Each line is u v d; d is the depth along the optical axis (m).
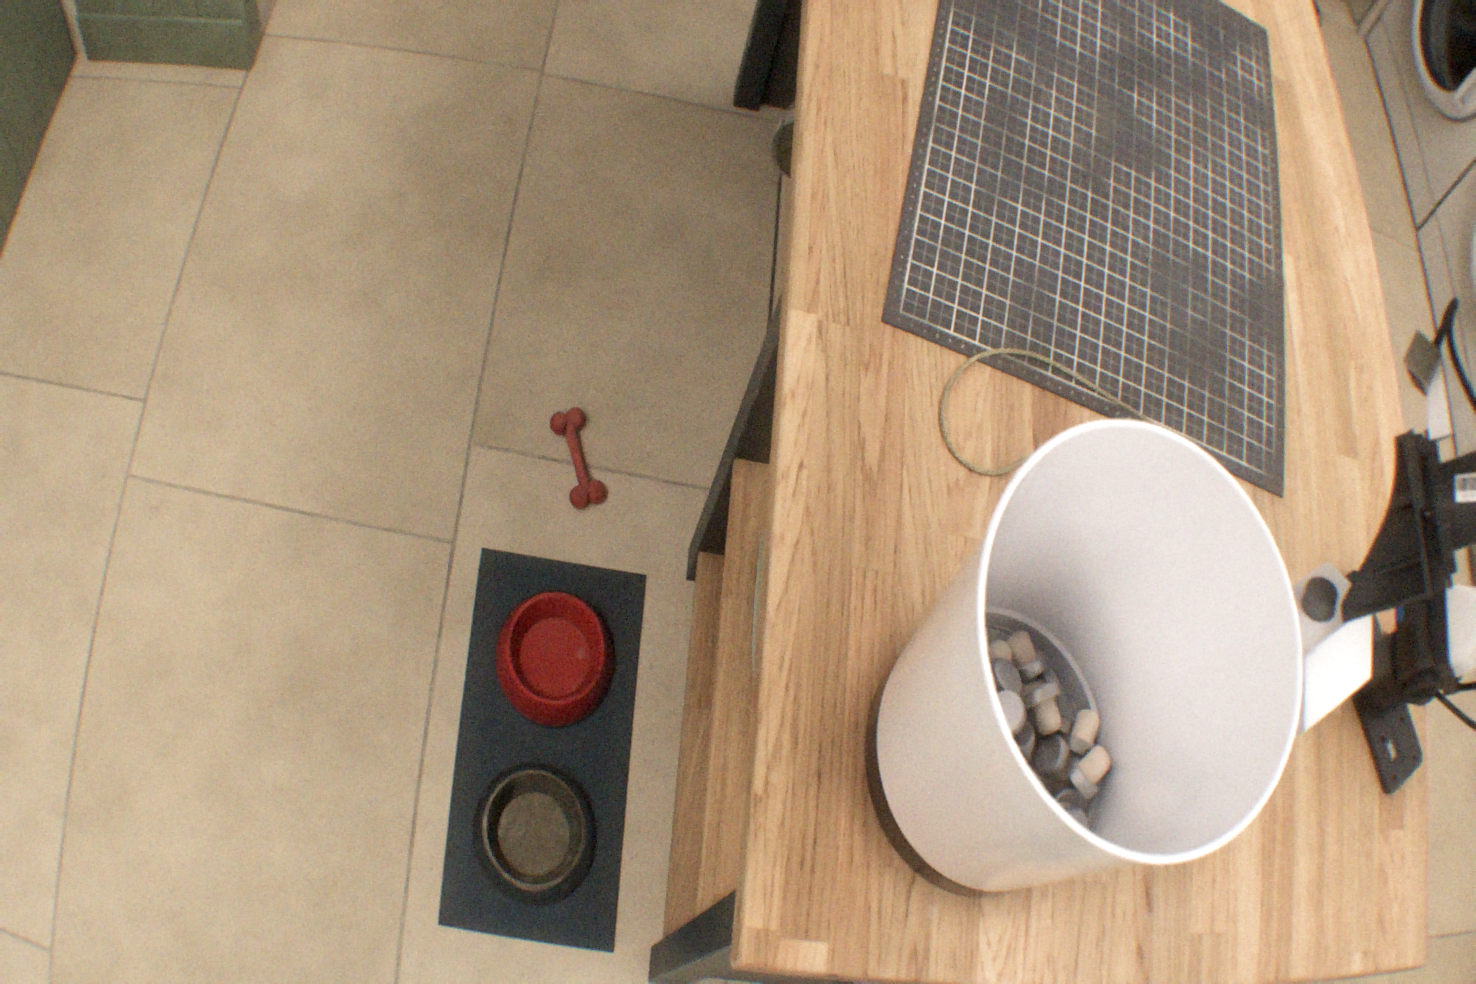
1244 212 1.205
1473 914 1.984
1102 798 0.904
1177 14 1.297
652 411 2.008
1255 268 1.181
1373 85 2.760
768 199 2.193
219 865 1.631
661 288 2.089
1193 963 0.918
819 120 1.127
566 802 1.737
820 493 0.997
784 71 2.179
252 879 1.636
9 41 1.695
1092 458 0.749
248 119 2.056
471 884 1.699
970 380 1.061
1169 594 0.818
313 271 1.979
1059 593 0.908
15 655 1.654
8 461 1.754
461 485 1.904
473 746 1.768
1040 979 0.893
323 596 1.801
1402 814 1.003
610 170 2.152
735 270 2.128
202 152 2.016
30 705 1.635
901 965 0.879
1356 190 1.275
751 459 1.539
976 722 0.679
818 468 1.004
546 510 1.917
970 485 1.026
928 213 1.111
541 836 1.735
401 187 2.064
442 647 1.813
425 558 1.853
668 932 1.618
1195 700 0.803
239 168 2.019
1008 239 1.120
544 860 1.724
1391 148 2.682
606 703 1.829
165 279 1.921
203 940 1.586
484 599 1.846
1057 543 0.853
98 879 1.575
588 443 1.968
